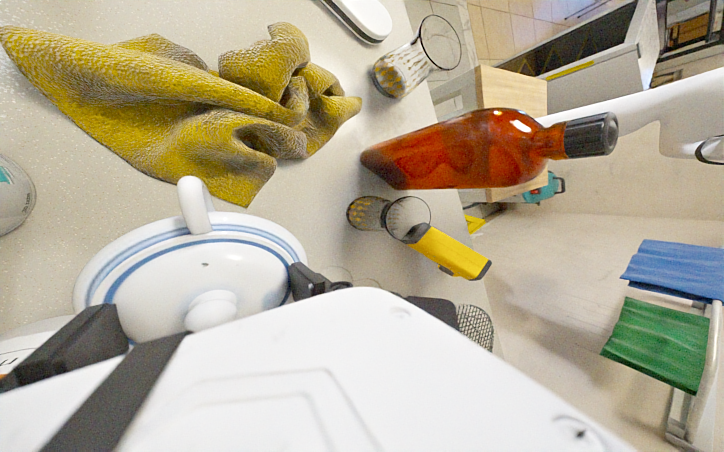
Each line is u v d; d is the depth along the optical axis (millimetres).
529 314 929
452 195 384
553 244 1378
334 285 101
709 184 1162
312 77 198
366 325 51
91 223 163
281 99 208
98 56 129
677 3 3438
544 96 607
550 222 1665
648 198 1360
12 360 114
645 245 722
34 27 140
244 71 171
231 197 207
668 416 546
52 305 157
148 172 173
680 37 4328
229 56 167
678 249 667
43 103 145
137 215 175
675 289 564
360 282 299
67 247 158
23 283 149
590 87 1272
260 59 167
